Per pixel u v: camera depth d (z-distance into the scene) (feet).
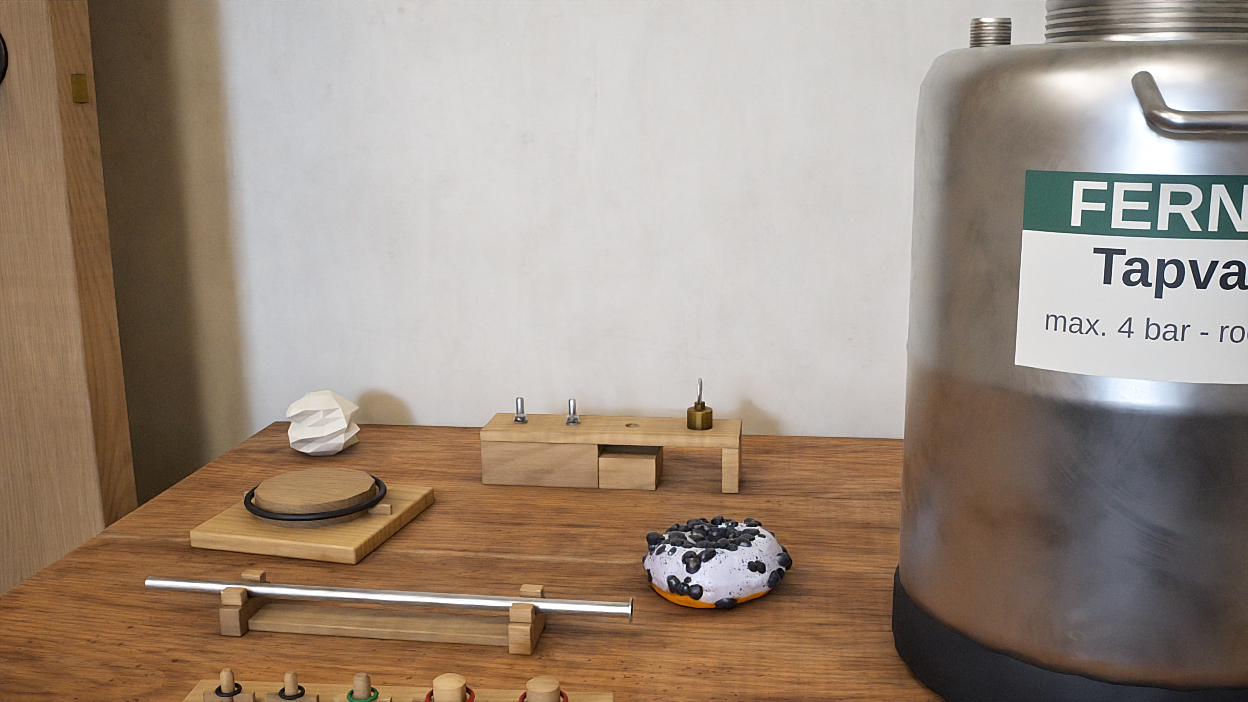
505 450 2.825
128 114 3.355
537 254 3.265
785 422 3.263
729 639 2.016
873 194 3.094
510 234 3.264
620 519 2.604
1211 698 1.544
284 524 2.464
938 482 1.741
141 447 3.582
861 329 3.176
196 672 1.916
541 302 3.293
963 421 1.672
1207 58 1.399
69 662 1.951
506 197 3.243
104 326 2.827
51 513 2.907
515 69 3.163
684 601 2.126
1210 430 1.472
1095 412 1.519
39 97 2.651
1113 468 1.521
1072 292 1.508
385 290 3.353
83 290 2.753
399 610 2.150
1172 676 1.550
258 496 2.509
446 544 2.470
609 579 2.278
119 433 2.896
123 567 2.359
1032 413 1.573
